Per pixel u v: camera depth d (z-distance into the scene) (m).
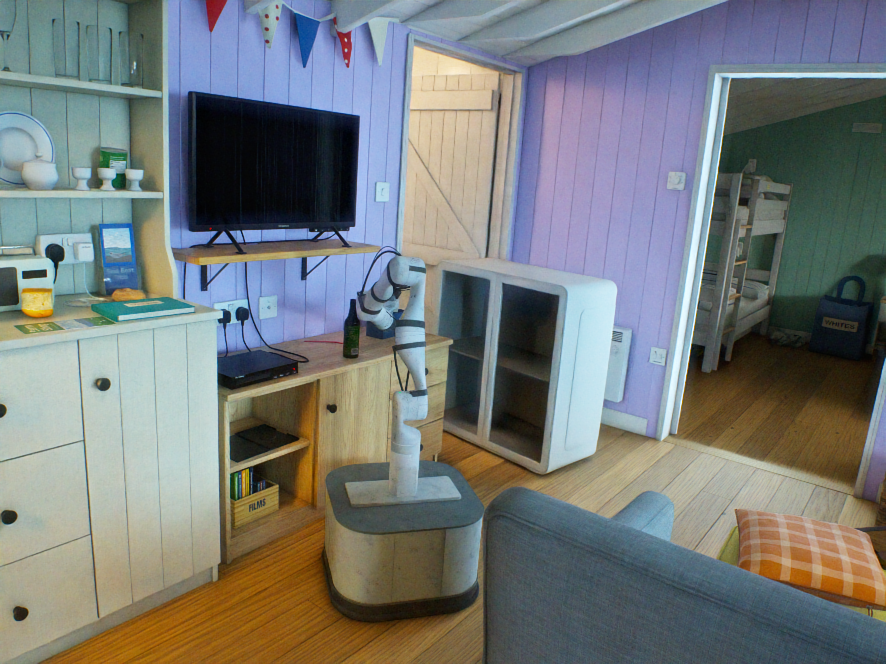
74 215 1.926
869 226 5.854
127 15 1.927
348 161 2.583
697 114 3.219
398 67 2.908
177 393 1.840
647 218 3.445
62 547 1.654
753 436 3.721
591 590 0.878
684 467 3.238
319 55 2.554
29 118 1.763
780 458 3.429
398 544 1.927
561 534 0.909
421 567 1.969
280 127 2.299
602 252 3.622
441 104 3.959
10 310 1.701
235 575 2.140
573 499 2.834
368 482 2.178
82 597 1.722
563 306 2.830
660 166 3.365
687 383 4.667
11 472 1.521
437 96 3.968
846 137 5.860
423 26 2.937
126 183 2.031
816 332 5.873
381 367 2.598
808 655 0.718
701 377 4.843
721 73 3.116
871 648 0.690
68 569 1.677
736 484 3.083
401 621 1.981
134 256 2.021
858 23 2.758
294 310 2.712
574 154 3.637
